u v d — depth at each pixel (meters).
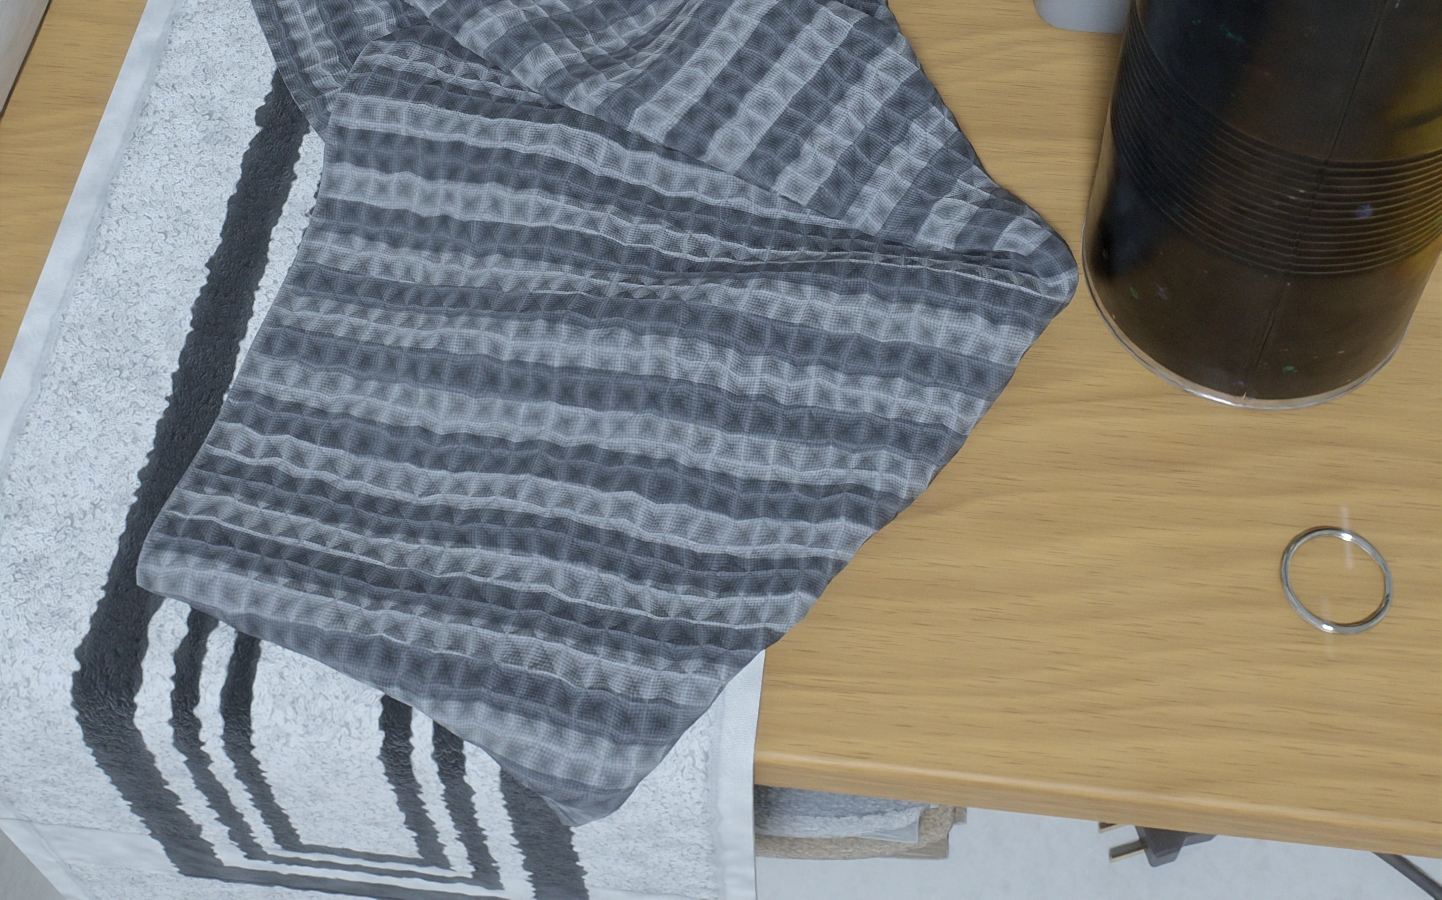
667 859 0.561
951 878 0.859
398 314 0.594
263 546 0.543
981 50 0.665
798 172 0.597
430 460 0.565
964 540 0.556
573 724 0.504
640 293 0.576
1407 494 0.562
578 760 0.501
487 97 0.628
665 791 0.525
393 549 0.543
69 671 0.534
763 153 0.597
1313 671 0.531
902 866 0.863
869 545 0.556
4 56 0.652
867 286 0.577
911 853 0.860
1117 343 0.594
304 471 0.564
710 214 0.605
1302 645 0.535
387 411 0.575
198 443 0.576
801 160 0.598
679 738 0.513
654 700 0.509
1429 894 0.843
